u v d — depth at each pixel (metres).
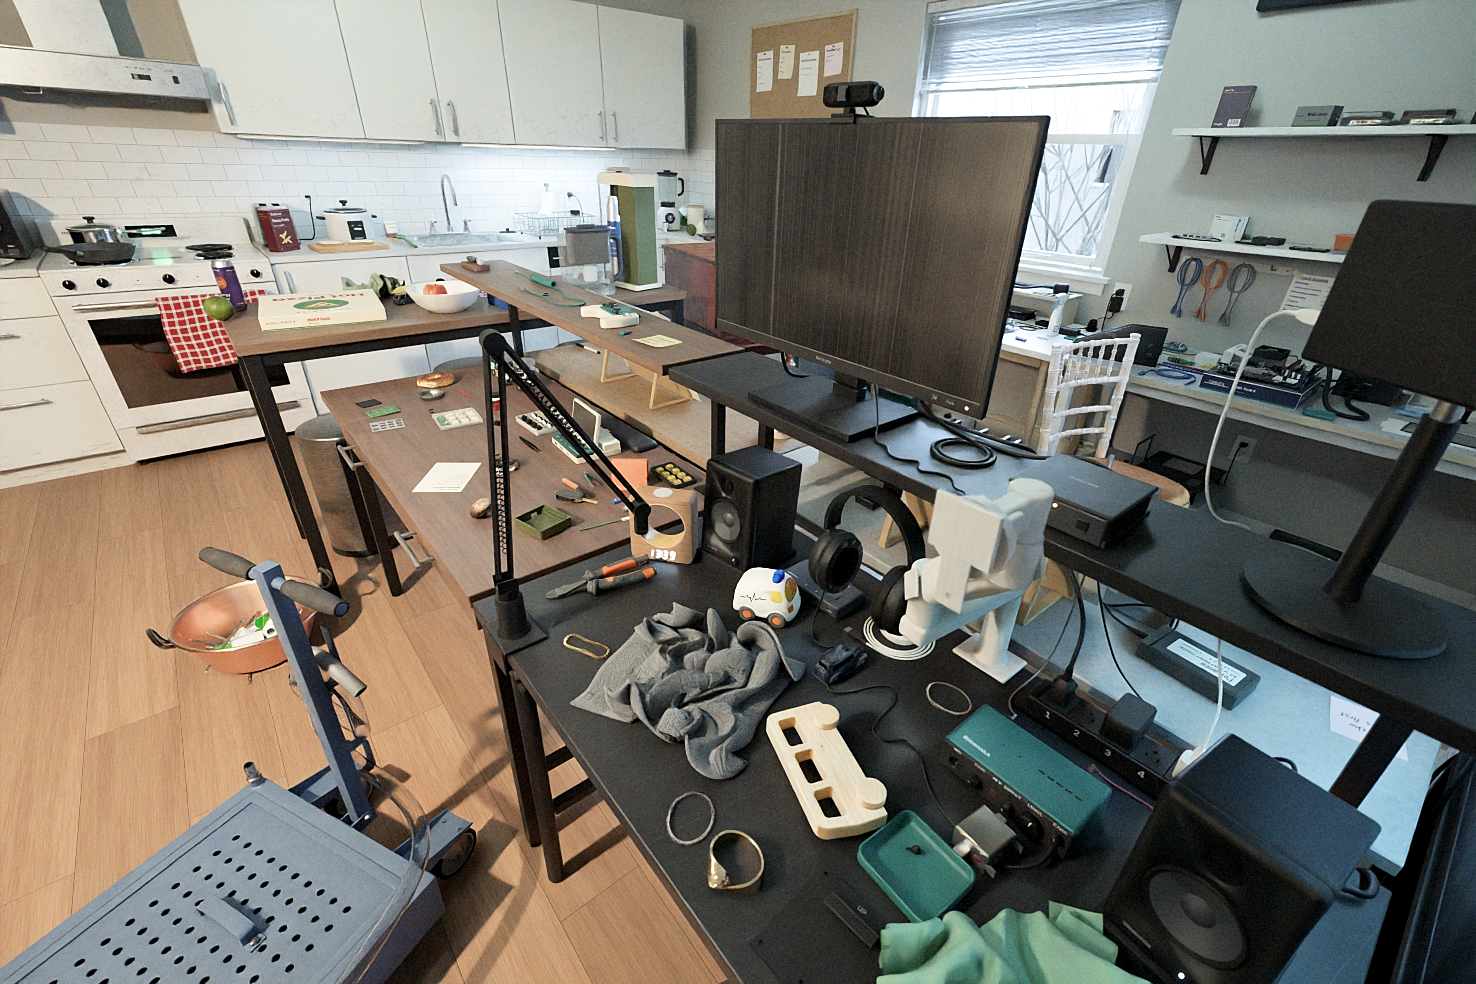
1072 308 2.978
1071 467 0.757
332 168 3.638
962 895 0.681
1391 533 0.551
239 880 1.261
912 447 0.894
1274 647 0.557
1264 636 0.562
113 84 2.731
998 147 0.684
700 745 0.815
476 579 1.160
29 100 2.904
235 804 1.394
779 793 0.795
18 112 2.898
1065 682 0.879
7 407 2.750
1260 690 0.949
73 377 2.868
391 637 2.126
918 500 1.271
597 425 1.582
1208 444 2.839
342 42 3.224
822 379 1.108
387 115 3.441
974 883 0.694
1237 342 2.659
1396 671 0.529
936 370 0.820
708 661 0.936
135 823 1.548
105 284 2.775
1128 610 1.080
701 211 4.593
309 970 1.131
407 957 1.309
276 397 3.315
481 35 3.574
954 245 0.753
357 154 3.686
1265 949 0.537
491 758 1.723
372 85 3.357
